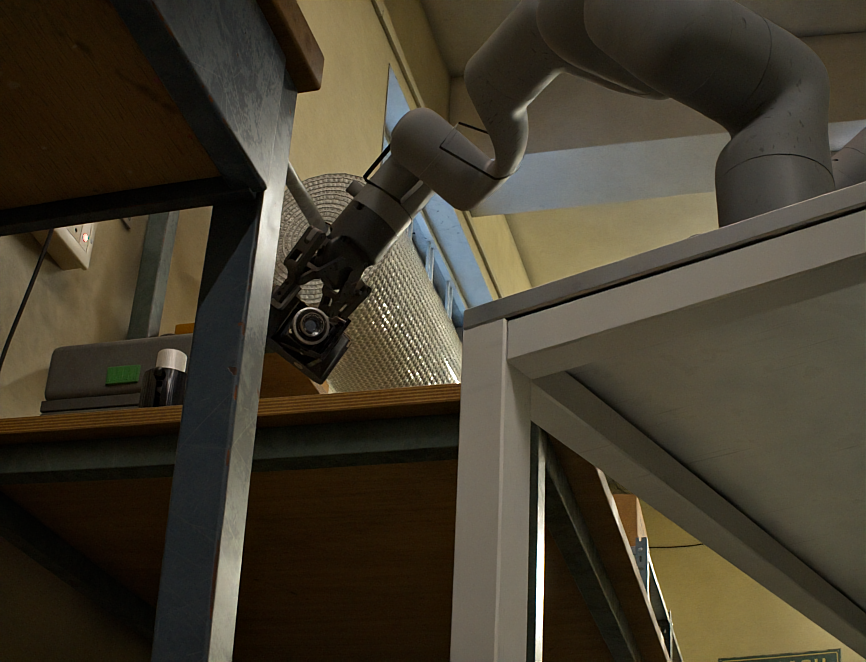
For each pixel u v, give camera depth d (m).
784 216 0.765
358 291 1.708
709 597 6.556
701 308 0.781
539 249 5.120
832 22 3.922
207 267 0.823
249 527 1.530
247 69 0.815
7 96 0.769
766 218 0.772
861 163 1.540
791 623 6.369
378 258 1.671
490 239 4.644
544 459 1.227
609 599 1.611
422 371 2.501
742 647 6.378
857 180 1.533
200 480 0.748
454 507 1.446
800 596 1.231
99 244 1.893
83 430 1.323
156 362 1.481
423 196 1.676
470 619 0.774
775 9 3.896
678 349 0.890
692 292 0.784
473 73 1.487
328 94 3.010
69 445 1.342
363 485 1.405
